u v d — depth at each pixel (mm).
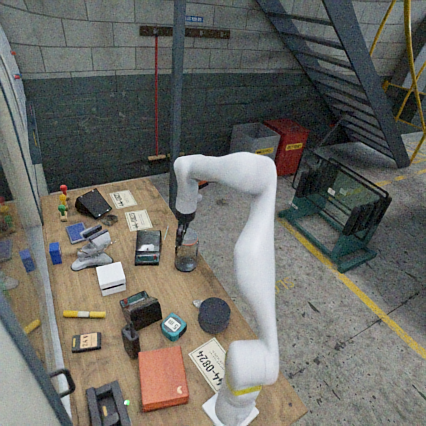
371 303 2340
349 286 2466
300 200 2890
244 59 3264
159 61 2837
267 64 3444
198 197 1077
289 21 3206
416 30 4345
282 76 3649
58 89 2546
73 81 2569
